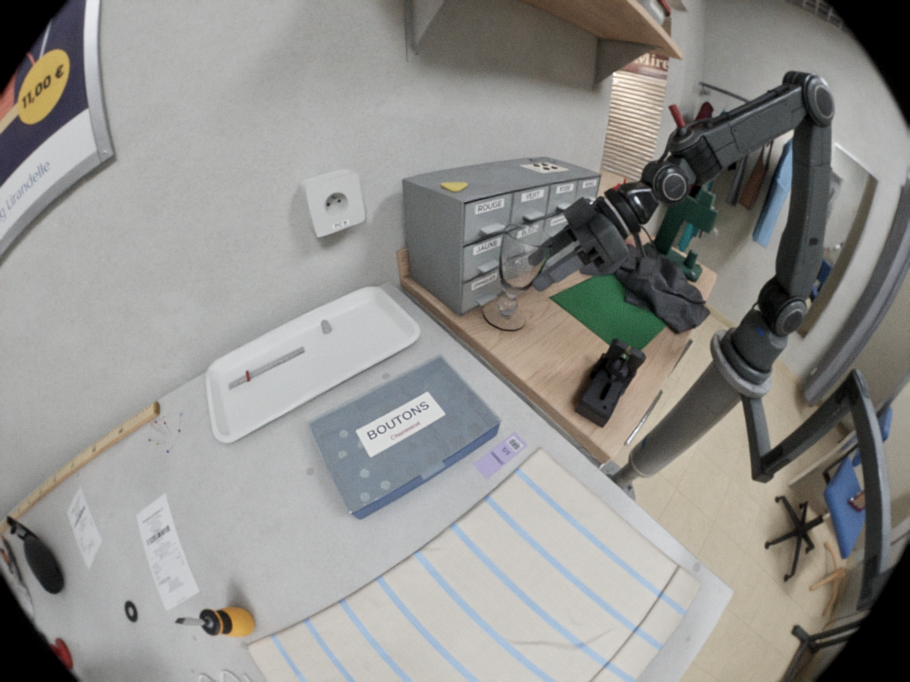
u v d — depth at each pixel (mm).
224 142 284
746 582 570
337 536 271
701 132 216
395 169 486
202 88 213
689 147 232
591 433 360
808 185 165
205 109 236
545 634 189
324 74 309
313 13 229
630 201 297
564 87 578
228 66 217
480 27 373
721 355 423
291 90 297
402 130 445
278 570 232
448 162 543
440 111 460
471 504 303
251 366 441
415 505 302
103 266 233
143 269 289
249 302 450
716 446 1133
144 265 287
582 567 238
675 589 191
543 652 174
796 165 175
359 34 290
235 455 330
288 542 258
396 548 266
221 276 391
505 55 442
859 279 611
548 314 531
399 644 187
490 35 394
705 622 146
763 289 336
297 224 434
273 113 304
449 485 320
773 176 919
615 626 180
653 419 1307
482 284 514
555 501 298
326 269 519
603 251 317
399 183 509
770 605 400
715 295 1823
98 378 281
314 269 503
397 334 493
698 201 543
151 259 292
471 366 447
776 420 1150
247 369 437
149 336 339
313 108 335
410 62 366
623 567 229
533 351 467
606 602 204
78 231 177
